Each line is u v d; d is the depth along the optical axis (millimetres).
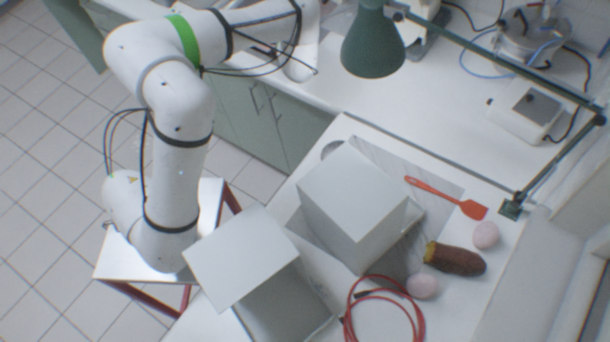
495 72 1345
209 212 1259
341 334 992
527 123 1161
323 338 991
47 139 2550
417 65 1389
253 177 2283
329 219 879
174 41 827
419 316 991
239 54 1488
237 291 804
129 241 1026
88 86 2744
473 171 1175
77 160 2448
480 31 1434
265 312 1030
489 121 1254
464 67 1357
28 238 2219
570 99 729
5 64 2929
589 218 751
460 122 1261
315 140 1651
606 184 666
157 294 2005
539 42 1191
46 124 2611
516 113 1180
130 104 2630
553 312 742
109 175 1060
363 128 1282
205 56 883
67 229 2225
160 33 812
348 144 947
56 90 2753
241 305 1044
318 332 987
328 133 1284
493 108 1204
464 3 1489
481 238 1027
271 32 991
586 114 1064
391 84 1358
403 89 1344
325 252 1096
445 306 1003
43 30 3078
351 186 894
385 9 810
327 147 1219
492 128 1241
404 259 1068
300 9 1012
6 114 2686
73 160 2451
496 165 1178
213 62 918
